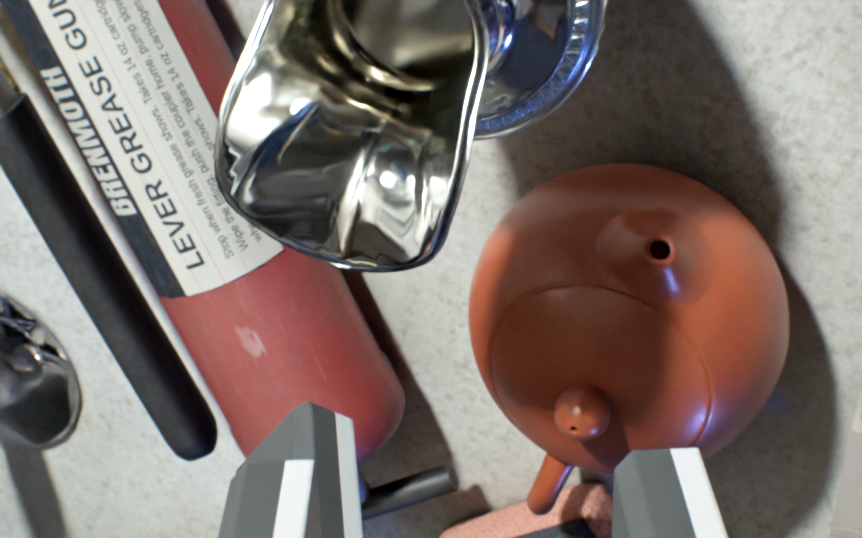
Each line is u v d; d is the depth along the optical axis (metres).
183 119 0.463
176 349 0.577
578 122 0.469
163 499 0.624
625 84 0.456
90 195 0.553
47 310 0.592
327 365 0.498
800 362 0.484
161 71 0.457
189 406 0.526
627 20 0.446
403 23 0.411
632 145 0.466
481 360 0.454
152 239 0.478
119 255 0.518
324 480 0.219
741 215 0.443
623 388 0.425
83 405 0.612
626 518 0.160
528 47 0.360
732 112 0.449
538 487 0.479
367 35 0.403
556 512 0.529
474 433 0.547
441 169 0.334
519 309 0.434
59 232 0.495
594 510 0.524
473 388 0.536
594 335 0.423
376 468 0.572
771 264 0.440
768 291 0.434
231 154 0.343
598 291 0.422
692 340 0.420
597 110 0.464
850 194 0.448
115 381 0.598
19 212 0.570
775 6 0.427
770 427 0.501
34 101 0.540
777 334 0.438
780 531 0.521
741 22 0.433
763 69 0.438
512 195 0.490
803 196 0.454
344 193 0.351
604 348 0.423
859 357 0.475
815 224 0.457
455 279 0.515
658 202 0.430
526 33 0.358
